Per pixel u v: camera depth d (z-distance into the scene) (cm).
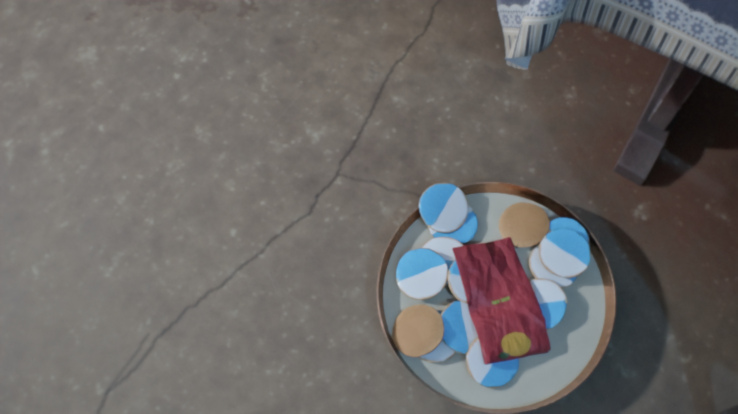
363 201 126.2
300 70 141.8
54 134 138.1
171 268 121.8
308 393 109.9
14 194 131.5
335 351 113.1
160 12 153.1
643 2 71.5
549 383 103.9
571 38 142.5
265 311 117.0
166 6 153.9
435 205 115.6
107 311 118.3
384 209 125.2
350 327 114.9
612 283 108.4
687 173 125.3
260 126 135.5
